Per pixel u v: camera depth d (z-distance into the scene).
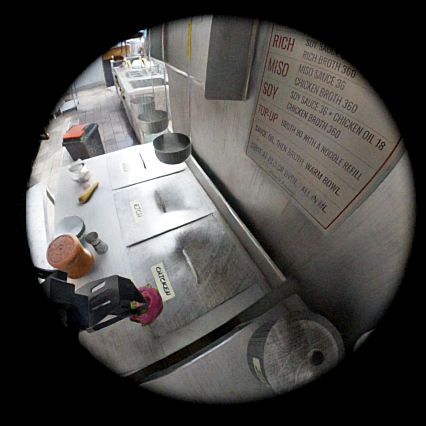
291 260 0.425
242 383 0.338
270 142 0.347
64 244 0.406
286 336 0.278
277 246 0.456
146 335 0.386
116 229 0.565
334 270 0.315
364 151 0.202
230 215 0.575
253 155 0.408
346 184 0.241
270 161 0.366
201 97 0.535
